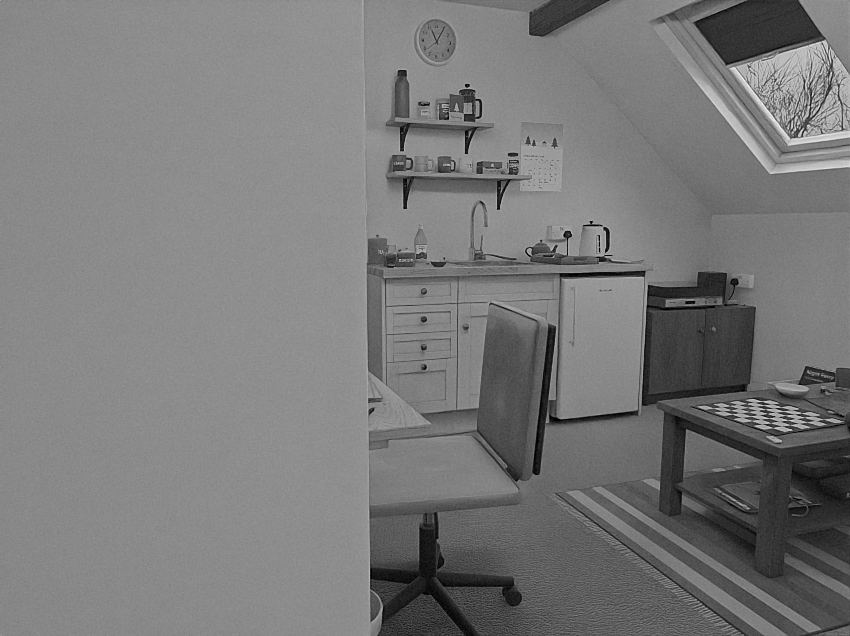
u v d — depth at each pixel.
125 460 0.234
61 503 0.229
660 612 1.878
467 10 3.724
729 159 3.858
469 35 3.748
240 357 0.243
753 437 2.058
